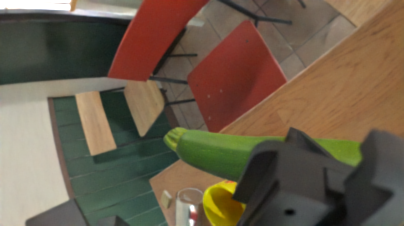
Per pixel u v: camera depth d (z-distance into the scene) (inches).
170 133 7.35
